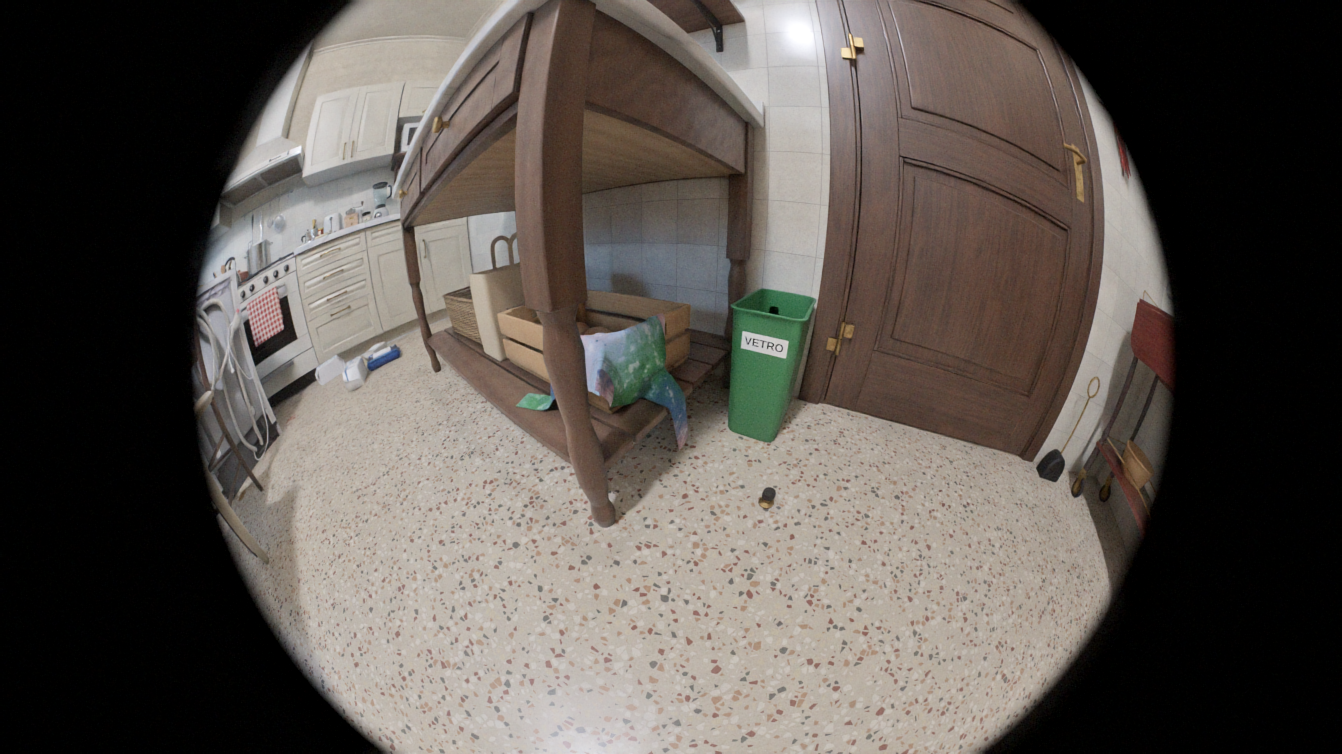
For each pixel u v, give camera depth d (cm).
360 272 97.2
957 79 22.6
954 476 50.5
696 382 65.4
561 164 22.1
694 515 51.1
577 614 31.1
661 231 91.0
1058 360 32.7
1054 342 33.0
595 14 14.8
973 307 49.8
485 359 73.1
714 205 78.5
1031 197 25.4
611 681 21.6
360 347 111.2
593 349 45.9
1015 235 34.2
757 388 64.6
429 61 76.3
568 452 39.1
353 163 68.0
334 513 26.5
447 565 32.0
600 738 12.3
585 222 105.8
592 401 53.2
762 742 11.8
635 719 16.1
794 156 60.8
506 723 10.0
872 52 32.7
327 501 27.7
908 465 57.8
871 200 55.8
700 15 41.3
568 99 19.0
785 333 55.7
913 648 18.8
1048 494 29.3
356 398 71.8
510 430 70.6
